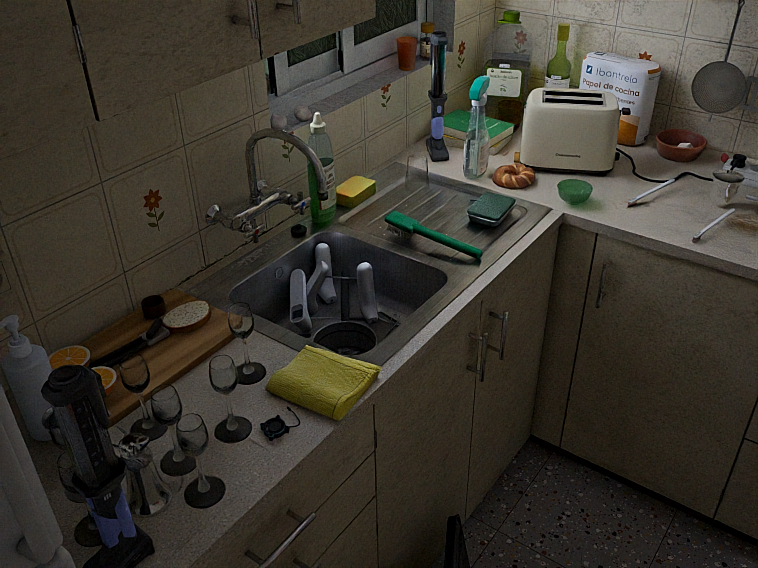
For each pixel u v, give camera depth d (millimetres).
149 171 1450
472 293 1578
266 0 1111
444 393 1623
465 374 1689
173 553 1057
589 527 2156
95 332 1470
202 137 1533
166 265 1568
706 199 1911
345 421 1279
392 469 1526
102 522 970
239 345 1444
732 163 1979
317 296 1838
